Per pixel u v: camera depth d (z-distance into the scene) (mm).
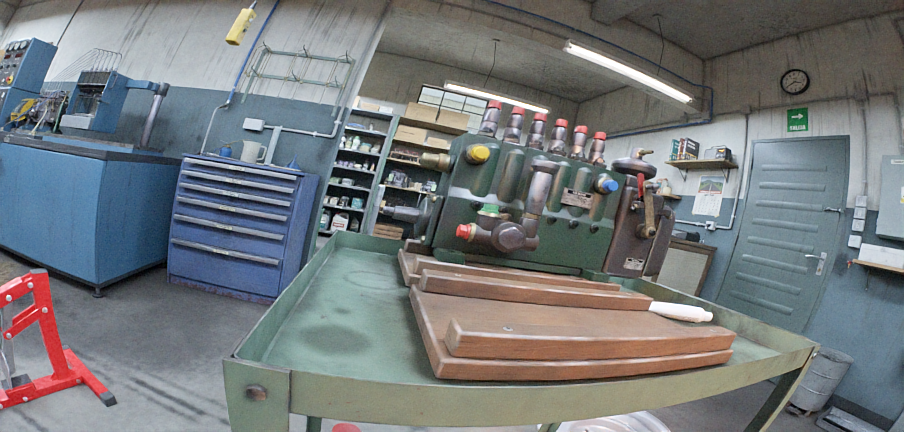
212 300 1533
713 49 2307
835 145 1325
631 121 3718
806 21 1259
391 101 4512
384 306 311
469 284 332
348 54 1999
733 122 2258
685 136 2834
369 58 2086
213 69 1815
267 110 1953
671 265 2170
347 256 489
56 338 494
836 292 1203
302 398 125
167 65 1719
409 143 4344
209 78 1821
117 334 890
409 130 4252
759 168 1986
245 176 1577
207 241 1576
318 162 2075
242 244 1620
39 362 491
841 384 912
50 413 351
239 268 1632
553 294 352
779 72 1732
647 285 593
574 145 489
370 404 131
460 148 423
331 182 4119
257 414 119
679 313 417
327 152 2078
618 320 329
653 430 787
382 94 4472
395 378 183
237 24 820
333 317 257
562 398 152
